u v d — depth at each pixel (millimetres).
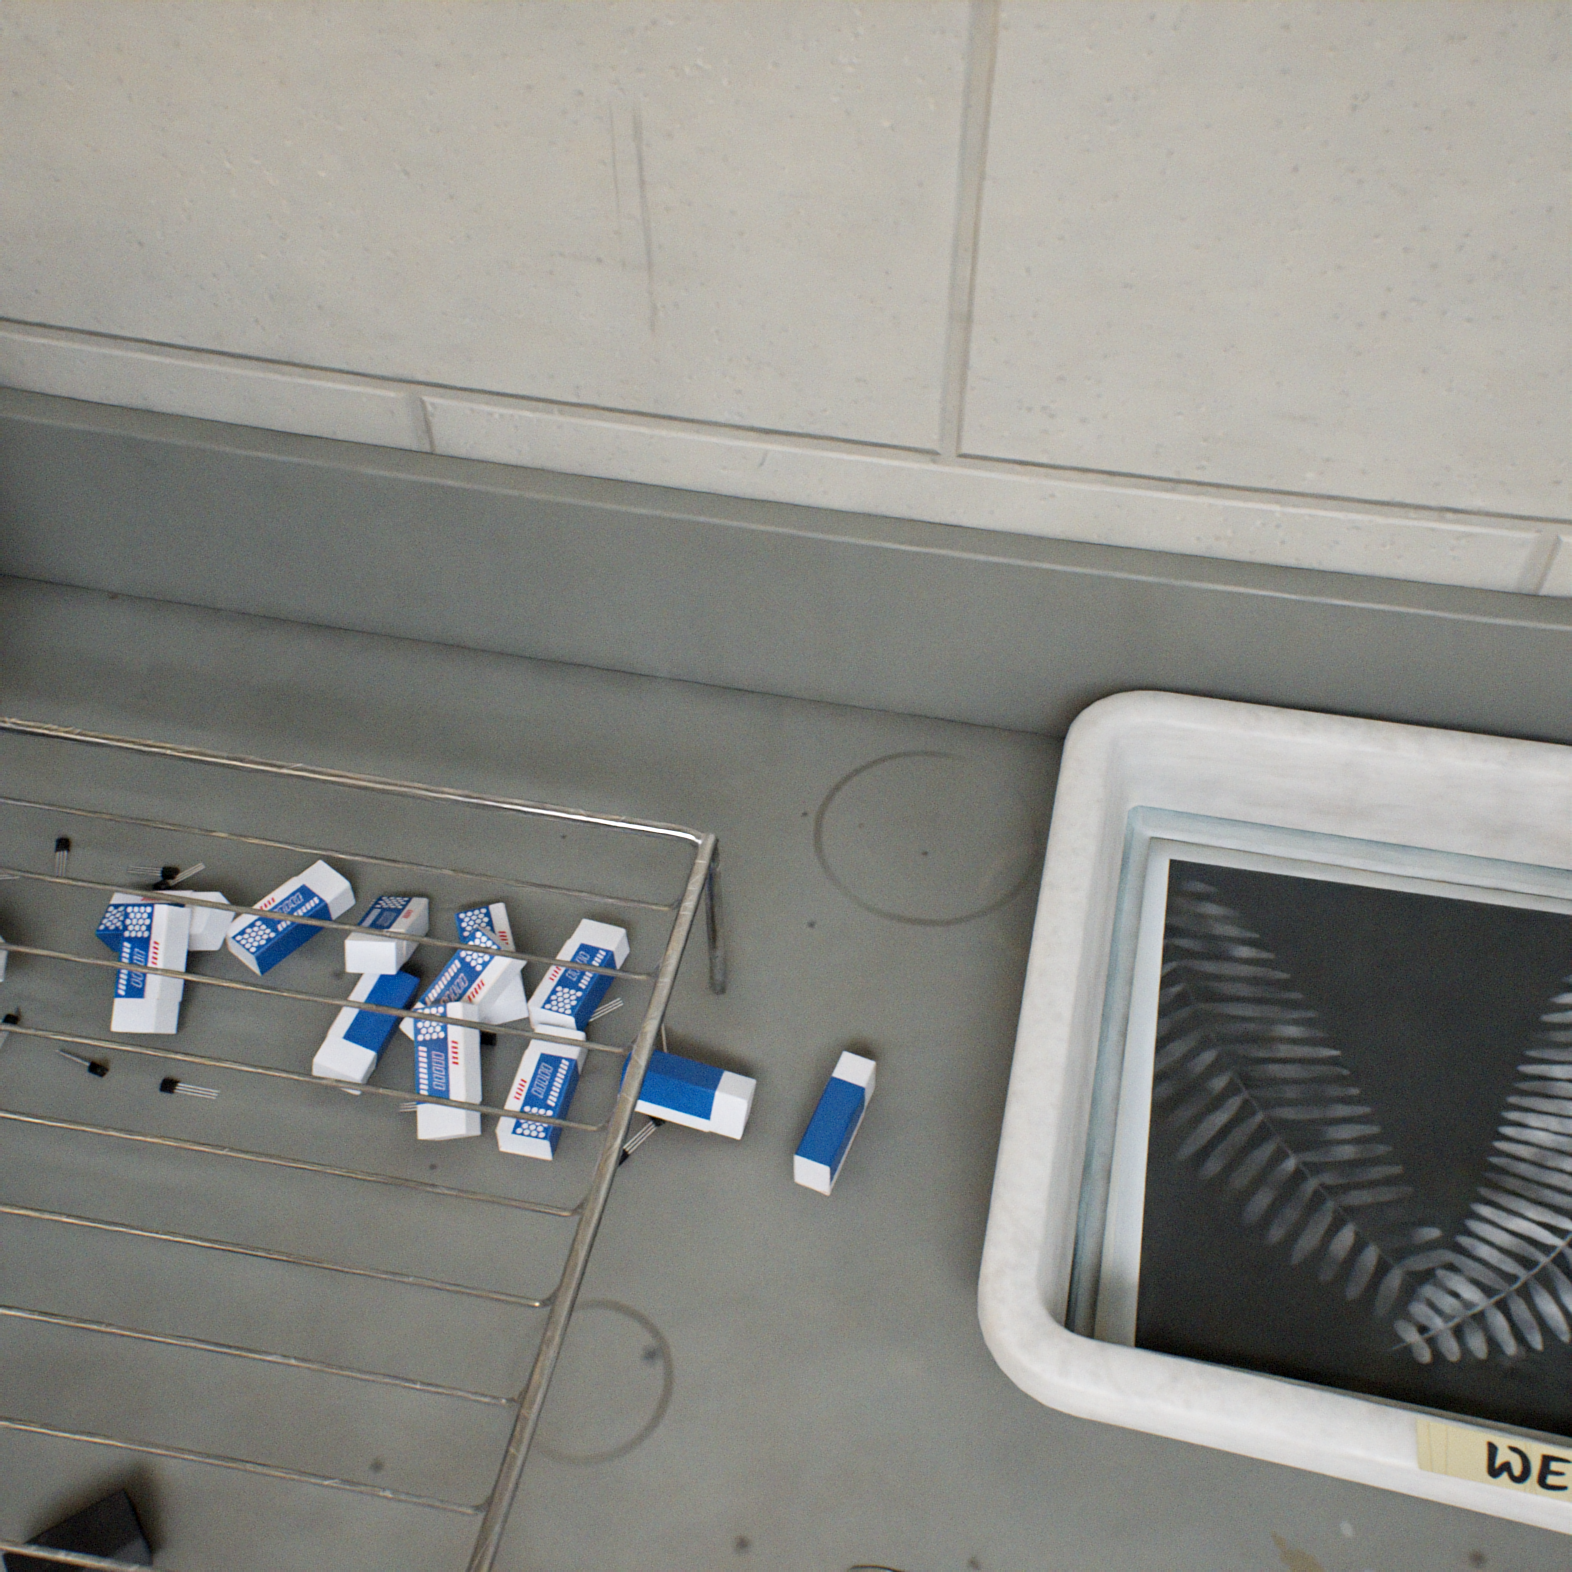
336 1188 635
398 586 777
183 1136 649
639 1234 621
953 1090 654
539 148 635
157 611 814
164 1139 575
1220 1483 568
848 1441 577
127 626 808
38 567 818
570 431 721
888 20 577
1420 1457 516
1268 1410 524
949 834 727
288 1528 565
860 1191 630
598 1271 613
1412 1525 561
